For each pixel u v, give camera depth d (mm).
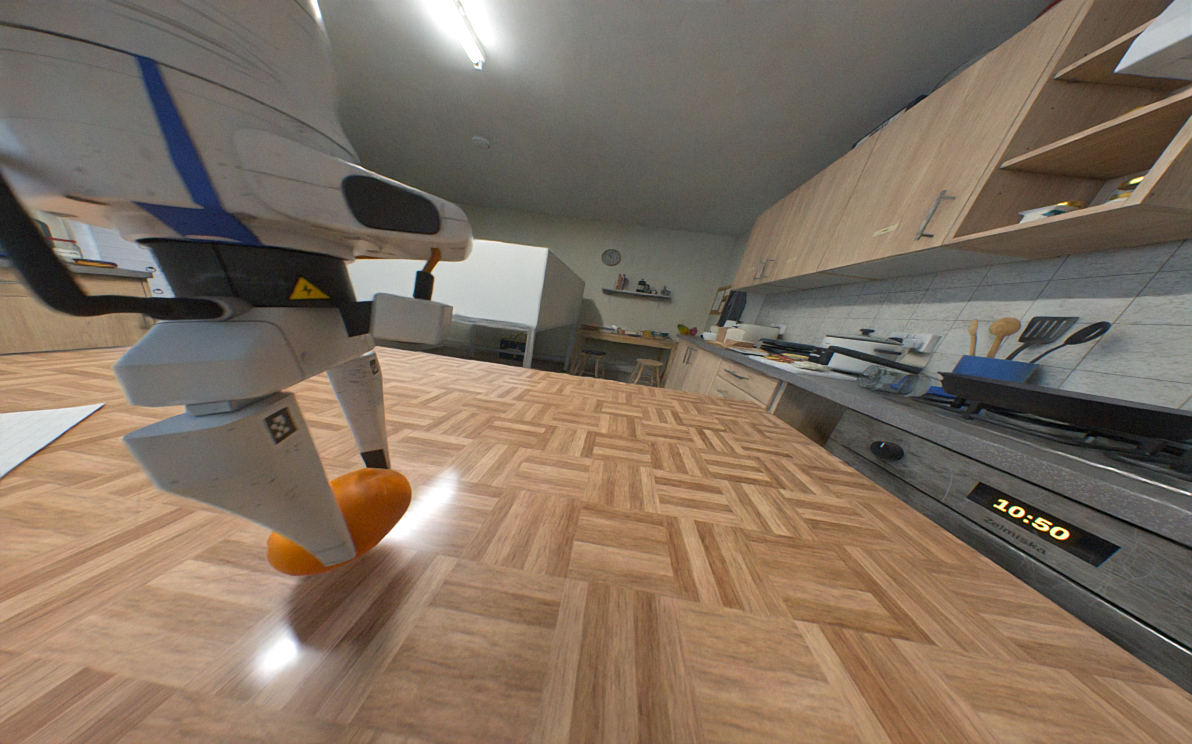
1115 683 163
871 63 1035
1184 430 333
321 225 100
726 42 1030
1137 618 264
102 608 136
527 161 2106
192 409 82
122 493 200
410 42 1211
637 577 189
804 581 204
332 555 131
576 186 2426
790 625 171
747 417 571
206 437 75
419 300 112
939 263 906
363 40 1233
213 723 107
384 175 2767
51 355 417
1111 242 614
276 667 124
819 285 1535
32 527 169
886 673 153
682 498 281
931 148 852
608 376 3402
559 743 113
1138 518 258
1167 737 142
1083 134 558
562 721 119
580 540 213
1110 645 186
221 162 82
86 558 156
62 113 68
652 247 3299
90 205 80
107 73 69
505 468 291
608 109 1452
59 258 61
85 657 119
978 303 874
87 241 1430
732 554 219
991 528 356
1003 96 700
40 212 1309
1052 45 630
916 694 145
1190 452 329
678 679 138
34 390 318
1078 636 190
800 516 277
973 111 760
